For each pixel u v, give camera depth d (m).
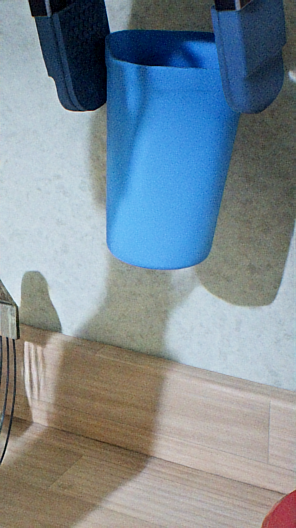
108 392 0.898
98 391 0.902
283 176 0.788
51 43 0.693
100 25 0.712
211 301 0.849
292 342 0.832
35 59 0.841
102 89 0.718
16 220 0.901
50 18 0.686
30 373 0.925
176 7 0.778
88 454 0.910
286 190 0.791
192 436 0.877
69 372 0.907
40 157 0.870
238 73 0.647
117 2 0.796
